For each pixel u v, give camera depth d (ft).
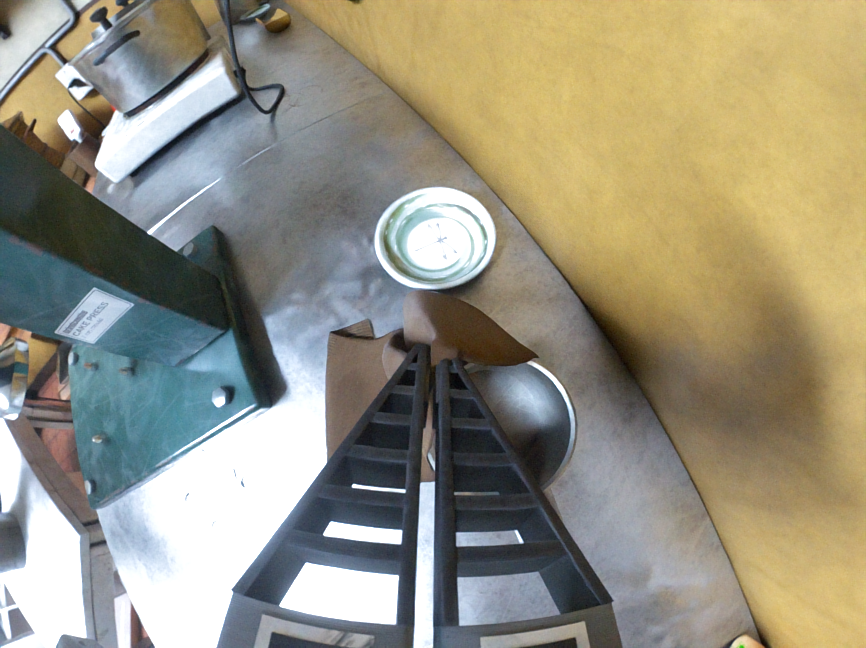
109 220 0.341
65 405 2.666
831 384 0.196
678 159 0.309
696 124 0.255
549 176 0.593
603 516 0.559
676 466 0.581
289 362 0.698
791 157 0.168
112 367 0.623
